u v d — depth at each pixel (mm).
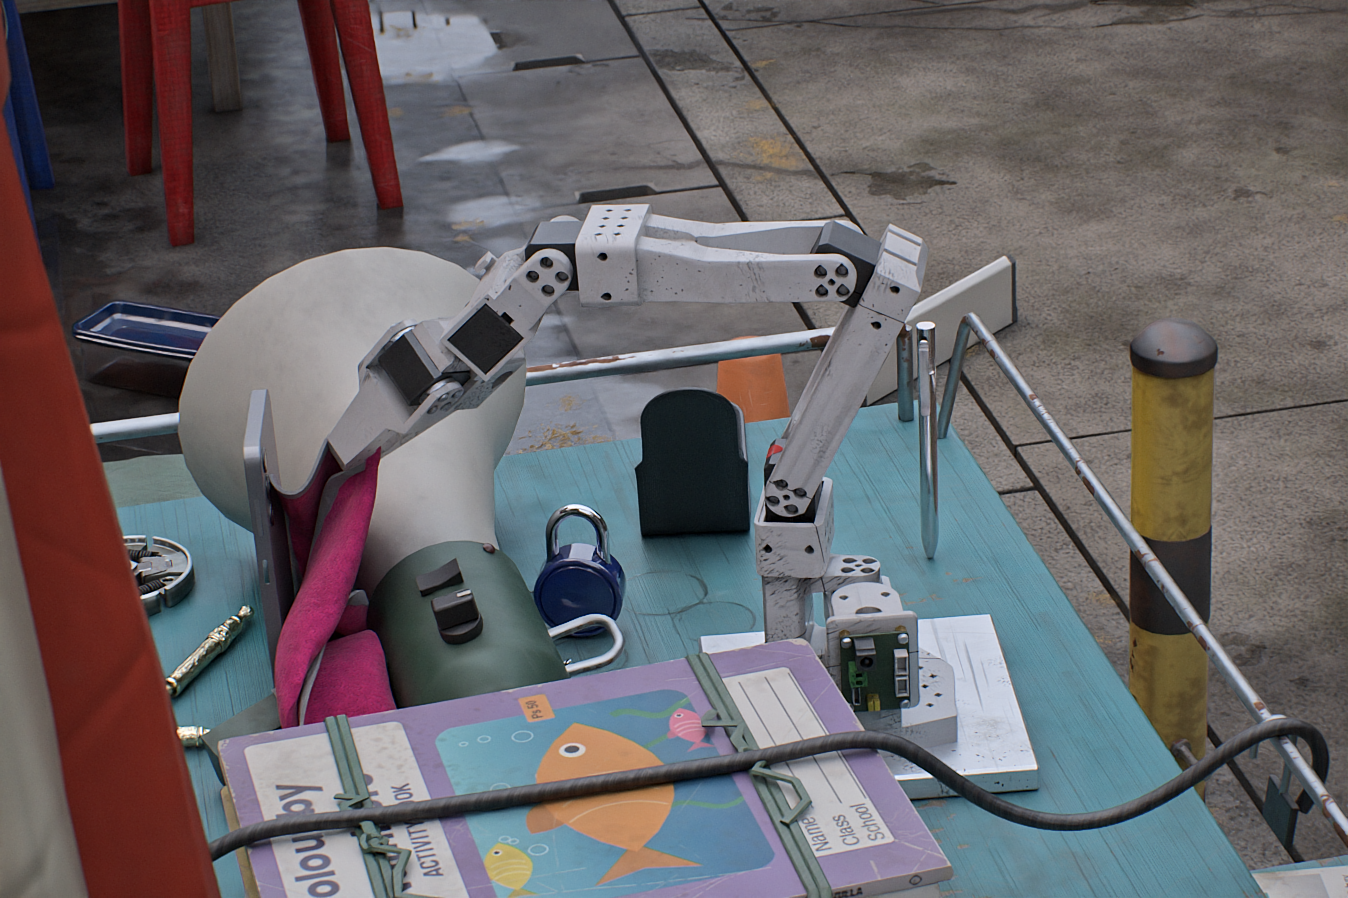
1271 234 4615
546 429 4161
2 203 716
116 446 4182
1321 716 3431
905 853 1368
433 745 1468
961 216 4735
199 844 800
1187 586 2456
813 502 1597
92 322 4365
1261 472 3948
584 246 1543
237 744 1476
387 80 5401
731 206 4816
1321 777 1493
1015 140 5000
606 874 1365
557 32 5577
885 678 1573
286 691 1593
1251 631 3601
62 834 760
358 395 1607
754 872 1361
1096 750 1627
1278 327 4327
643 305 4503
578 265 1546
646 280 1548
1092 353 4283
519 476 1939
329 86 5101
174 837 790
